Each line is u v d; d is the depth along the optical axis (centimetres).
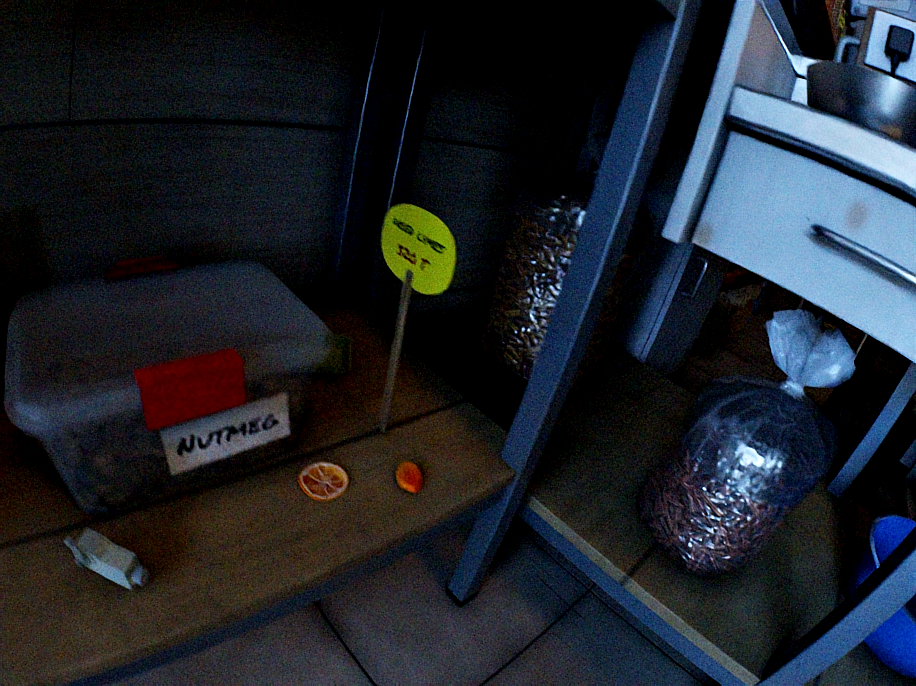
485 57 77.3
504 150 93.0
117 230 51.4
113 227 50.8
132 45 41.4
